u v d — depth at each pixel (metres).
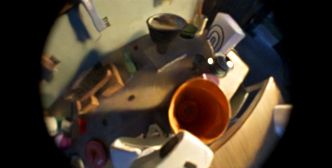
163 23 0.174
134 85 0.283
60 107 0.218
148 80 0.292
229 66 0.249
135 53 0.338
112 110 0.245
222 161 0.157
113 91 0.257
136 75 0.298
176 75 0.304
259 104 0.227
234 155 0.161
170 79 0.297
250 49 1.777
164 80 0.294
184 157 0.062
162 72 0.306
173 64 0.321
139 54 0.336
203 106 0.225
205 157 0.067
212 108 0.187
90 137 0.196
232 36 0.211
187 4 0.341
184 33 0.345
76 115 0.218
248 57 1.608
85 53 0.235
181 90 0.179
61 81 0.210
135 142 0.143
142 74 0.300
